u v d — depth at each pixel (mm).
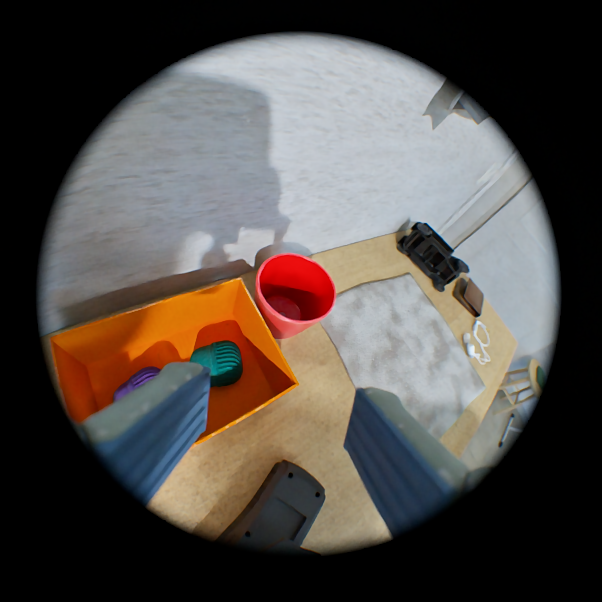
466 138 386
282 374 251
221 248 306
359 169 317
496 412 1520
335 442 293
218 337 313
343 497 258
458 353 456
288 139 218
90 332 196
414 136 311
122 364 254
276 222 322
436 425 349
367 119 244
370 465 55
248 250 343
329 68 171
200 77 134
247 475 242
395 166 356
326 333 379
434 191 532
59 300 215
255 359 314
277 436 275
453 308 540
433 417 356
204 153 186
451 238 1745
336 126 233
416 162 377
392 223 566
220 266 339
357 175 327
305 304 362
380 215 488
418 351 422
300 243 408
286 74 161
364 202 405
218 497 220
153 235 228
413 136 310
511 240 1372
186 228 246
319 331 376
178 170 186
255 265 390
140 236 219
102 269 223
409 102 247
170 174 185
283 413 292
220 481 230
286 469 233
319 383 330
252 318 274
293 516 210
